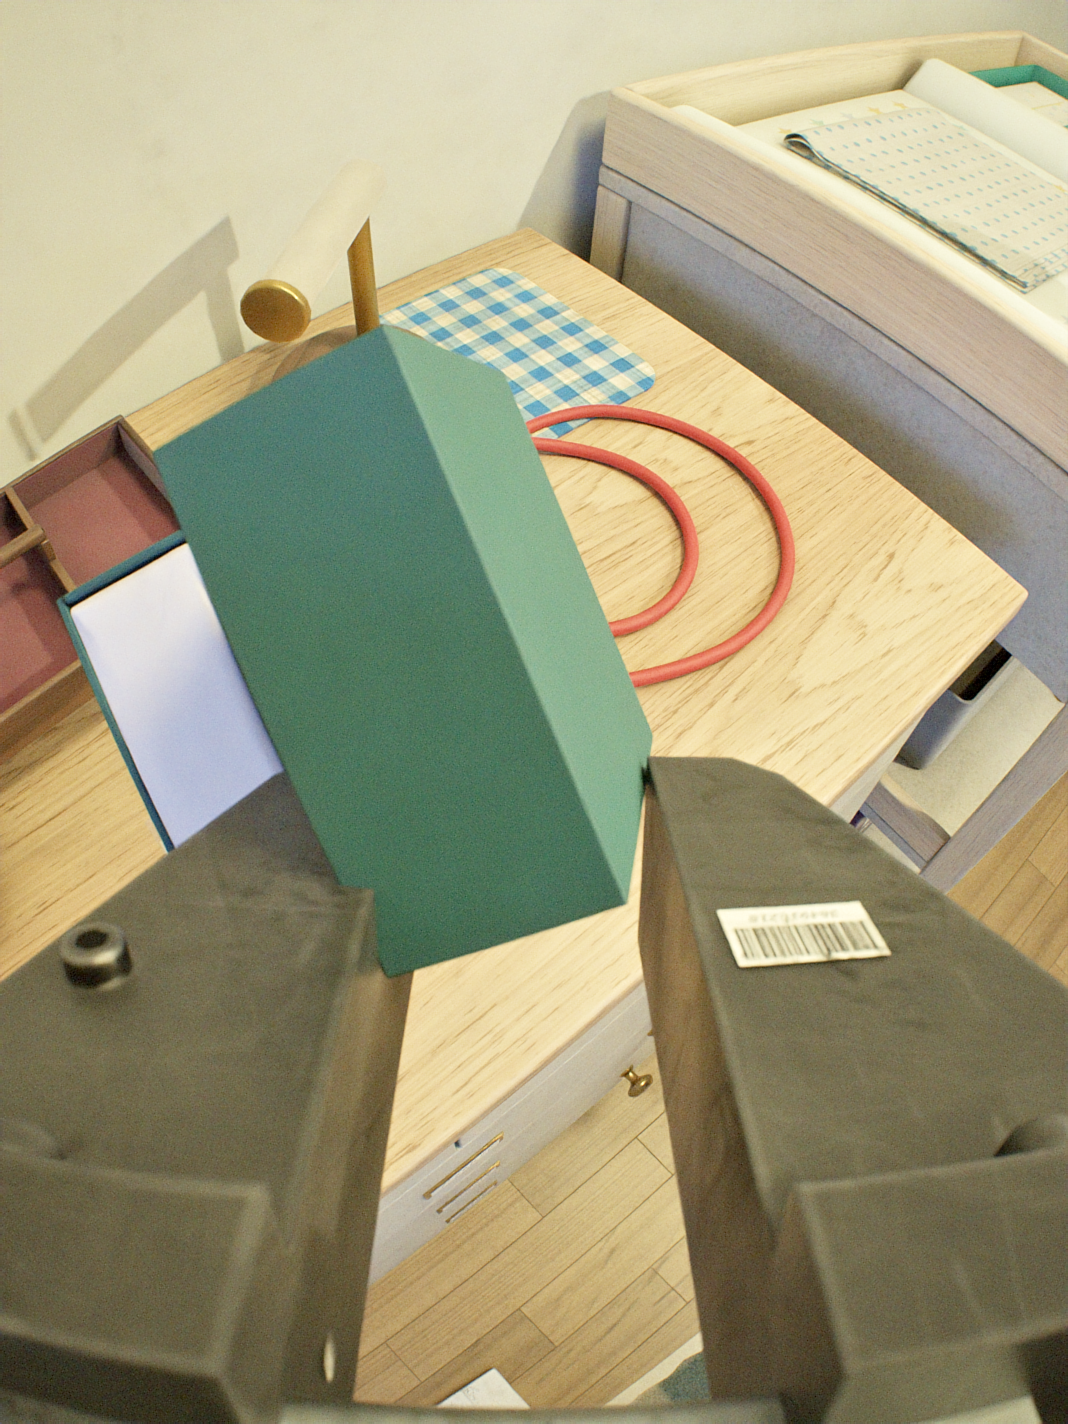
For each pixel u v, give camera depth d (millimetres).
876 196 702
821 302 652
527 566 94
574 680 96
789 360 719
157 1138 57
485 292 680
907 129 777
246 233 587
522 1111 636
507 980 428
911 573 566
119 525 490
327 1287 58
